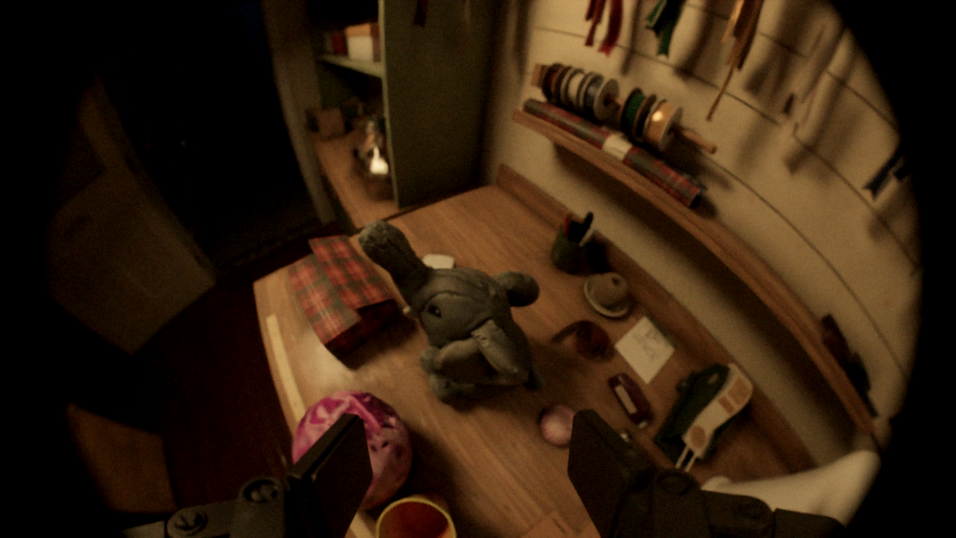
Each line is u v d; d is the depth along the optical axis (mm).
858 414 109
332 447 59
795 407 275
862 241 132
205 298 1302
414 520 263
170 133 1101
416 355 430
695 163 331
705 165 318
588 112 399
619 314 498
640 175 343
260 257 1595
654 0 227
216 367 1050
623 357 461
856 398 116
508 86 587
